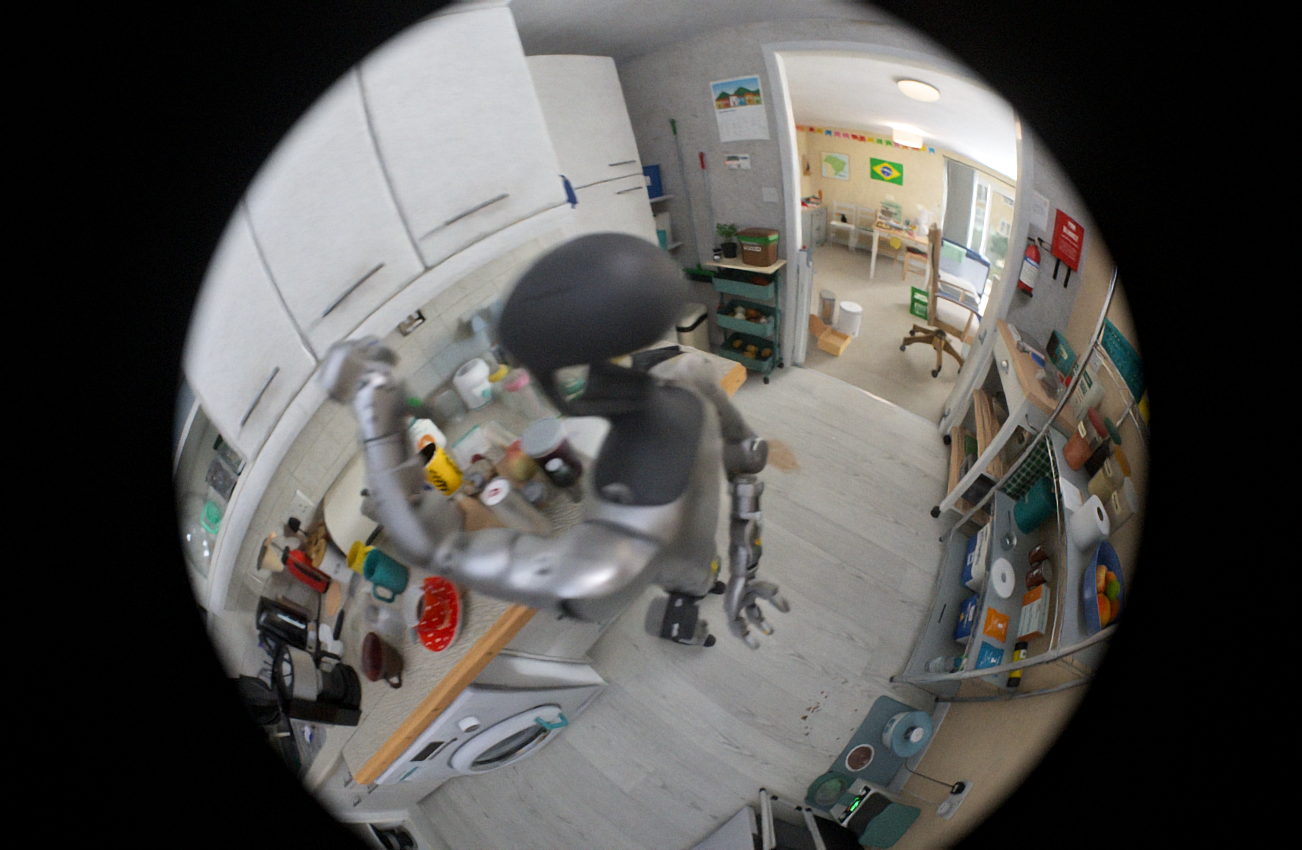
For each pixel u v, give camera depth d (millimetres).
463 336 784
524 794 635
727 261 1519
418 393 733
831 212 3724
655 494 256
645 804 622
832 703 779
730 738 791
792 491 1438
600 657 1103
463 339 788
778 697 864
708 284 1977
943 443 1357
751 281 1616
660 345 822
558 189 532
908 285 2773
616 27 350
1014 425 558
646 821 558
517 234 533
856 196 3164
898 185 2468
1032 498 469
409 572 497
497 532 236
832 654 916
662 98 947
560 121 638
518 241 548
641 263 146
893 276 2978
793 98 1420
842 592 1070
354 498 514
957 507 963
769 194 1188
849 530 1236
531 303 151
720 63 612
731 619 514
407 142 207
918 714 530
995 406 836
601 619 243
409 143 212
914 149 1742
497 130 329
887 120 1267
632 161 941
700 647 1072
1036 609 294
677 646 1092
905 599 947
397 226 312
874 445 1485
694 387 354
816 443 1584
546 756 792
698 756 760
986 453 726
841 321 2117
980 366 943
